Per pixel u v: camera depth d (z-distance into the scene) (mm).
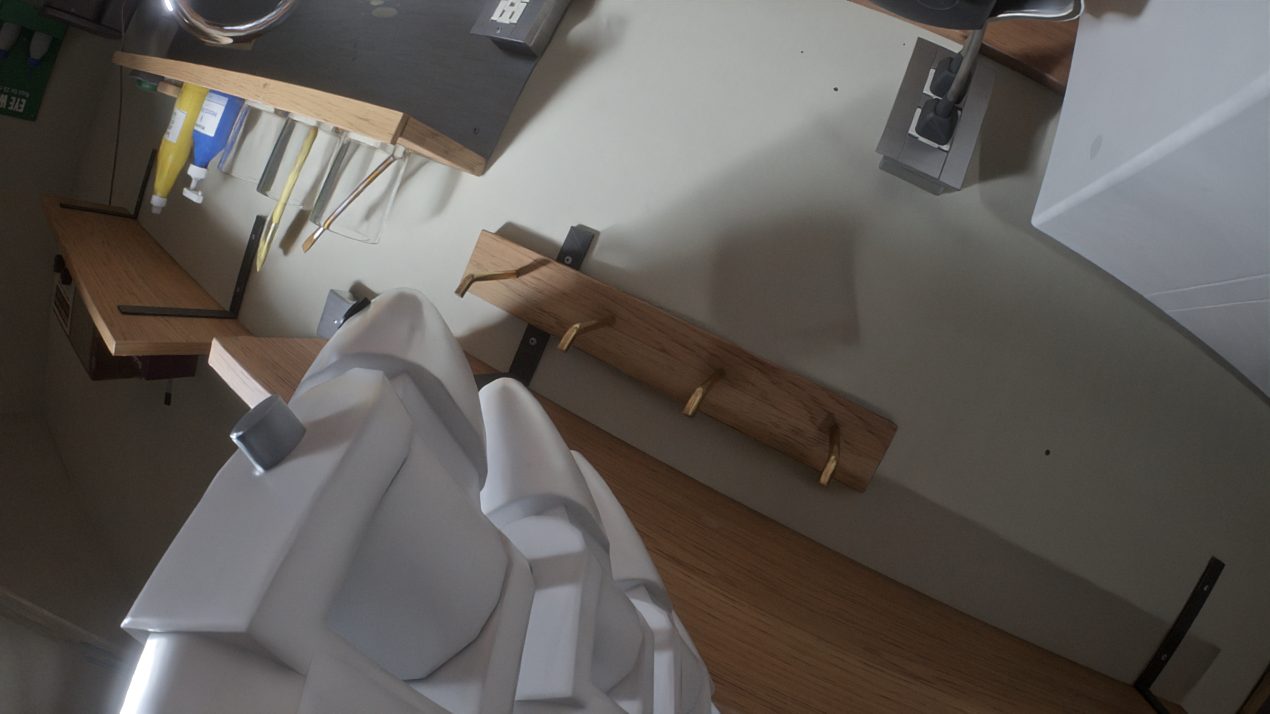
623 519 69
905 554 387
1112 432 329
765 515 422
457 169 501
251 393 248
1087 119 204
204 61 692
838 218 401
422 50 519
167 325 496
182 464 699
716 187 430
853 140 394
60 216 559
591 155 462
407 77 525
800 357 413
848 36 390
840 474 384
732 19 420
